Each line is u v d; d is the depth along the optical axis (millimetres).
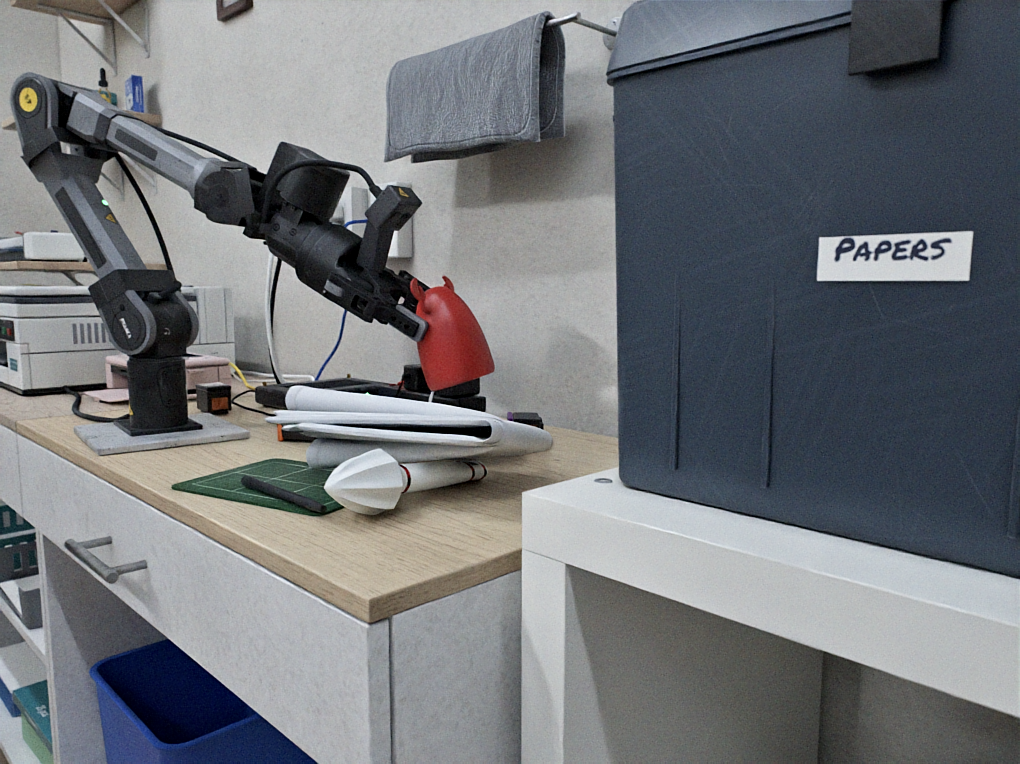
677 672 585
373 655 465
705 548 407
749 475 444
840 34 382
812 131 397
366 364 1335
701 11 434
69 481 884
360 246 802
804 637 372
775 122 410
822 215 398
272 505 639
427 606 489
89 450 860
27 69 2312
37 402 1205
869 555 386
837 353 400
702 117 440
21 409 1138
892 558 382
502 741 549
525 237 1040
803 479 421
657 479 490
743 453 445
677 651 582
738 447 447
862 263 386
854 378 395
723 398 450
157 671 1171
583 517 467
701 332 456
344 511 632
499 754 549
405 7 1176
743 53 418
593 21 928
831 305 400
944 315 363
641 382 491
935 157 358
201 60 1684
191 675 1208
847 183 387
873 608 348
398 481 608
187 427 923
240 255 1634
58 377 1290
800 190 405
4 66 2272
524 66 881
